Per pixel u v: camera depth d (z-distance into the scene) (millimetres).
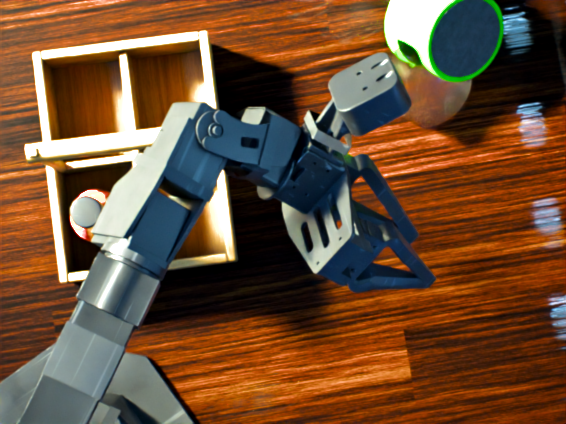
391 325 1400
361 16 1412
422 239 1404
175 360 1396
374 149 1407
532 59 1412
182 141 987
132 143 1192
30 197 1401
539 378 1399
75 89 1398
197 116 991
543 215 1406
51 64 1369
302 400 1396
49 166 1285
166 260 995
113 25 1409
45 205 1401
